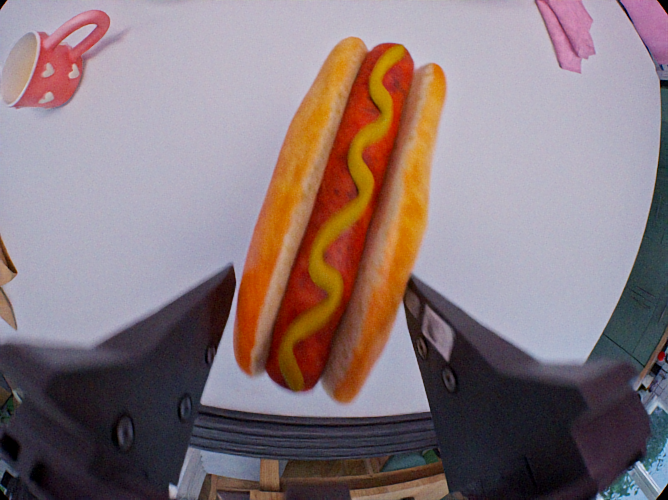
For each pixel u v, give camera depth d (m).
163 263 0.218
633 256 0.359
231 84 0.176
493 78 0.199
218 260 0.226
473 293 0.283
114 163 0.178
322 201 0.086
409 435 0.329
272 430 0.281
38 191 0.164
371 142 0.081
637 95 0.219
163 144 0.183
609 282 0.358
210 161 0.195
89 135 0.163
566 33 0.161
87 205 0.184
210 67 0.168
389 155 0.089
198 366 0.070
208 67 0.167
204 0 0.142
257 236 0.091
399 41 0.180
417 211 0.086
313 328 0.078
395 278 0.085
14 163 0.142
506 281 0.287
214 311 0.080
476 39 0.183
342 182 0.083
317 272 0.078
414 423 0.332
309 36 0.170
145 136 0.177
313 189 0.085
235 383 0.280
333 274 0.078
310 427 0.300
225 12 0.150
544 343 0.362
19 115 0.125
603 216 0.289
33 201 0.165
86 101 0.150
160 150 0.184
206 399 0.285
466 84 0.200
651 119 0.242
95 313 0.222
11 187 0.150
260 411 0.303
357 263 0.089
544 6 0.155
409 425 0.327
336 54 0.082
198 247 0.218
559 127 0.226
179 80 0.166
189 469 0.677
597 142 0.241
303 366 0.082
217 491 1.045
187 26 0.149
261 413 0.304
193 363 0.067
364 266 0.088
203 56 0.163
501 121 0.216
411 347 0.297
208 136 0.188
